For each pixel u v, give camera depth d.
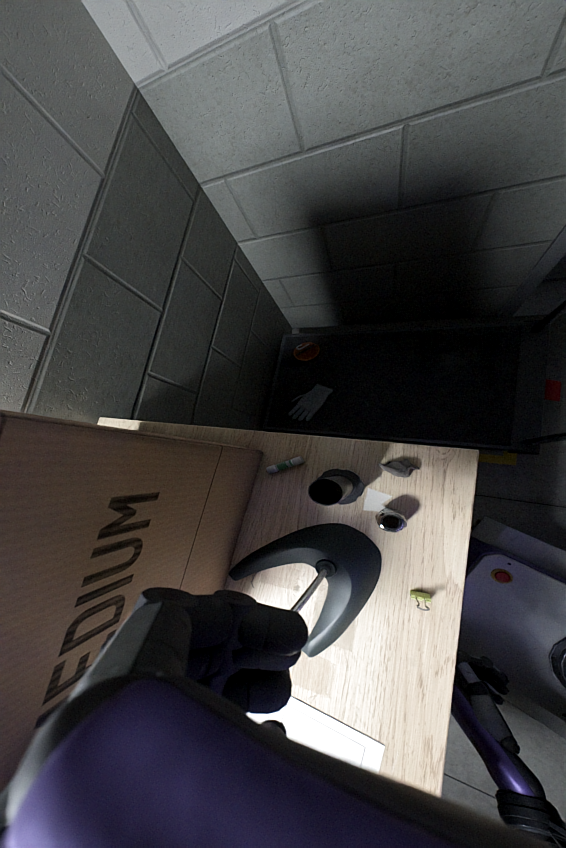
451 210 0.712
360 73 0.483
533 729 0.865
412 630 0.304
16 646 0.156
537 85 0.472
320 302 1.197
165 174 0.625
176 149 0.642
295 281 1.075
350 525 0.348
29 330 0.439
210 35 0.460
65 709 0.055
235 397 1.041
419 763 0.280
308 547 0.339
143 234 0.597
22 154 0.402
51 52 0.415
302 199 0.731
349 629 0.325
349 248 0.878
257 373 1.176
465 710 0.566
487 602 0.754
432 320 1.226
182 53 0.485
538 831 0.431
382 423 1.024
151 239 0.616
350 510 0.352
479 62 0.454
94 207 0.500
